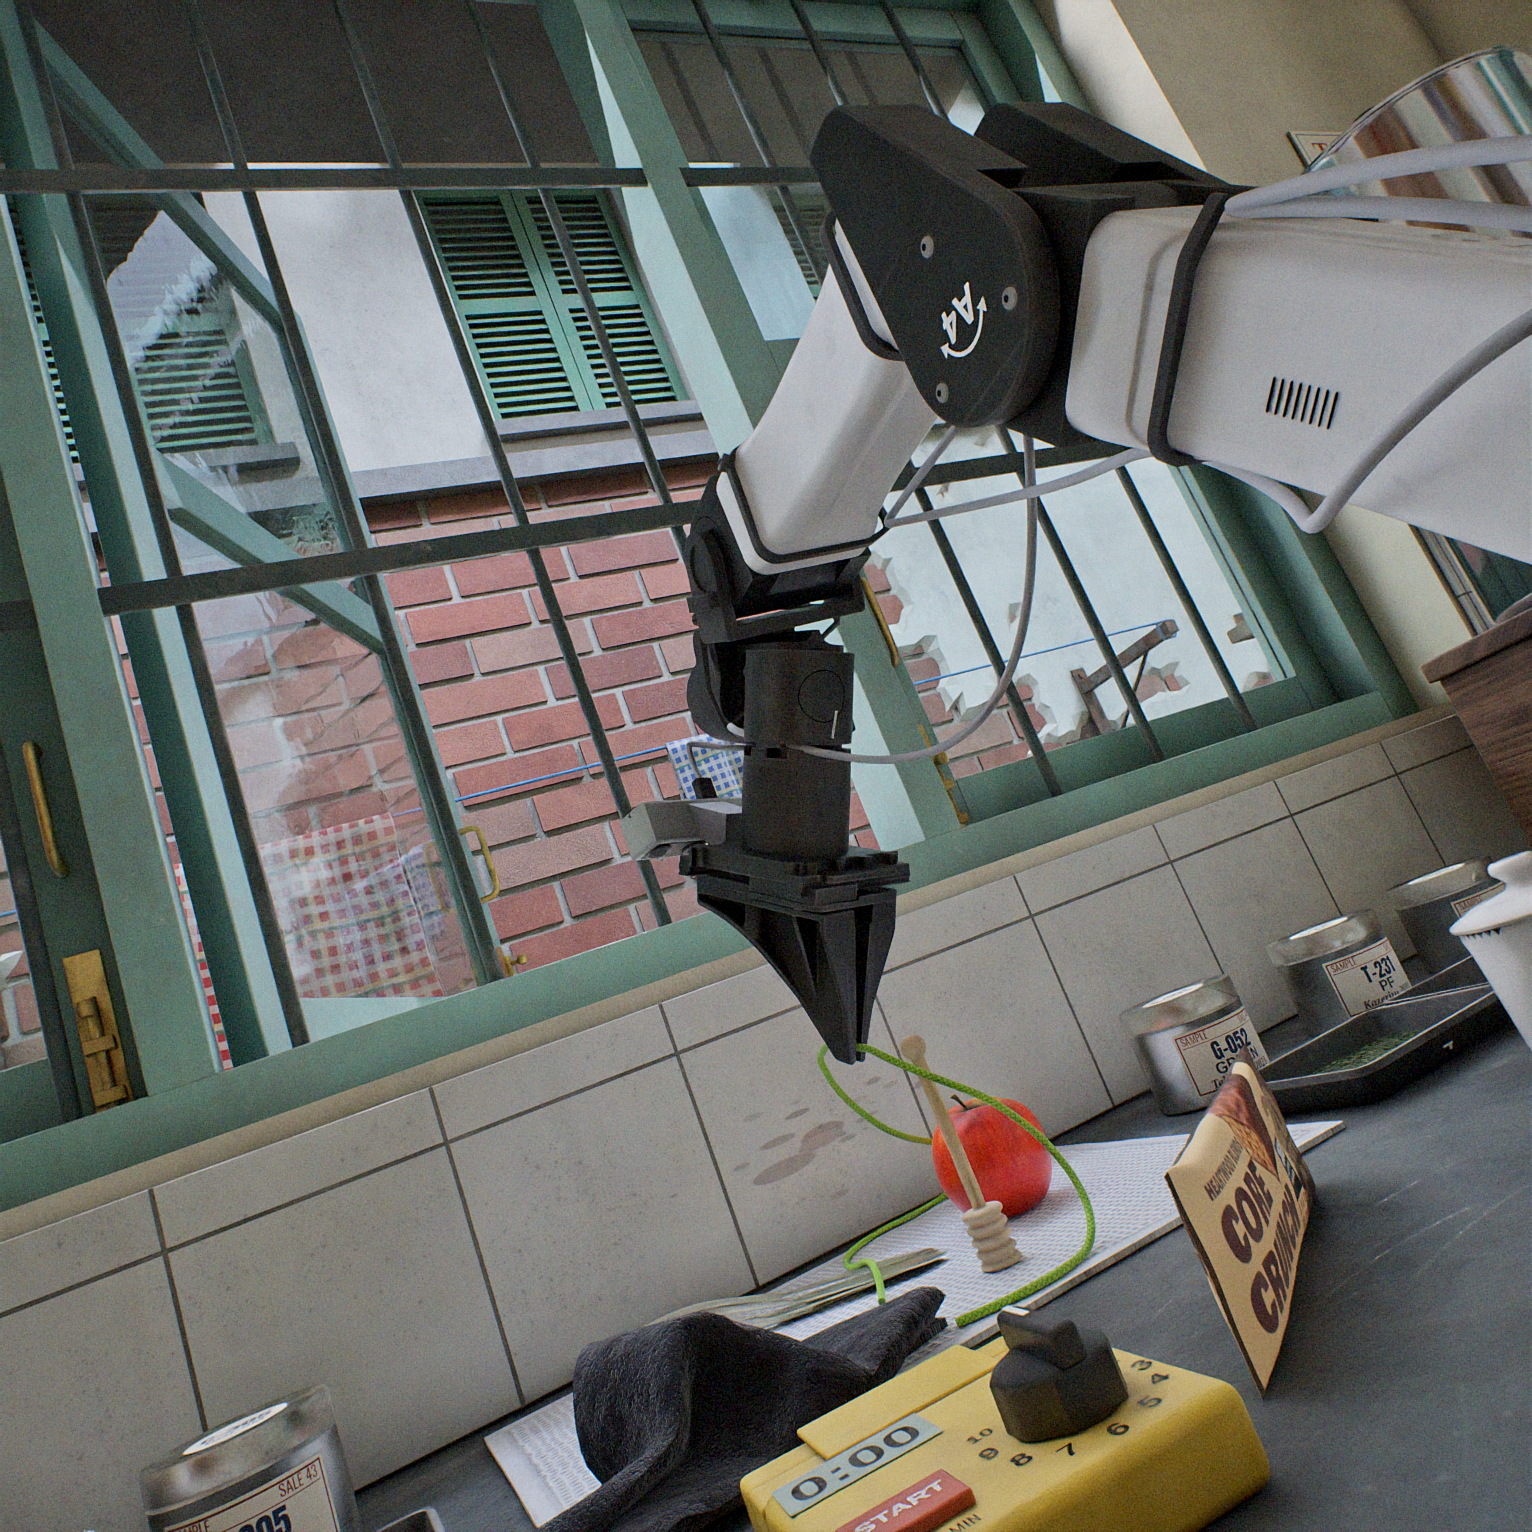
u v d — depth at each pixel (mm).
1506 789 982
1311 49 1503
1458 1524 218
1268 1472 256
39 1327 556
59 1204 583
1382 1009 672
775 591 540
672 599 2388
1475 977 717
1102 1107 808
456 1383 609
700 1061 719
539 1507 432
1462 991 626
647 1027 715
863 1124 741
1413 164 203
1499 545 220
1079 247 284
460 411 4806
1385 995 750
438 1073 670
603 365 5410
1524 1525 211
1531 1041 490
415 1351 608
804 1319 555
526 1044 693
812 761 551
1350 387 238
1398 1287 333
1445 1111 489
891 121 333
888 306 344
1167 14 1405
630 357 5359
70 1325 561
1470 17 1584
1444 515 227
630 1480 351
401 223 5052
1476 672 981
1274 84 1435
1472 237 232
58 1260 568
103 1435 550
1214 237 259
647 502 2449
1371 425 236
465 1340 618
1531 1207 353
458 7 1354
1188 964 880
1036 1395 268
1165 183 320
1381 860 994
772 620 548
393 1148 640
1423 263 222
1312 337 243
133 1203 588
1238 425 265
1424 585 1198
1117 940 865
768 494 490
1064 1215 557
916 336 335
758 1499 309
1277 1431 279
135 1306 573
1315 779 1002
